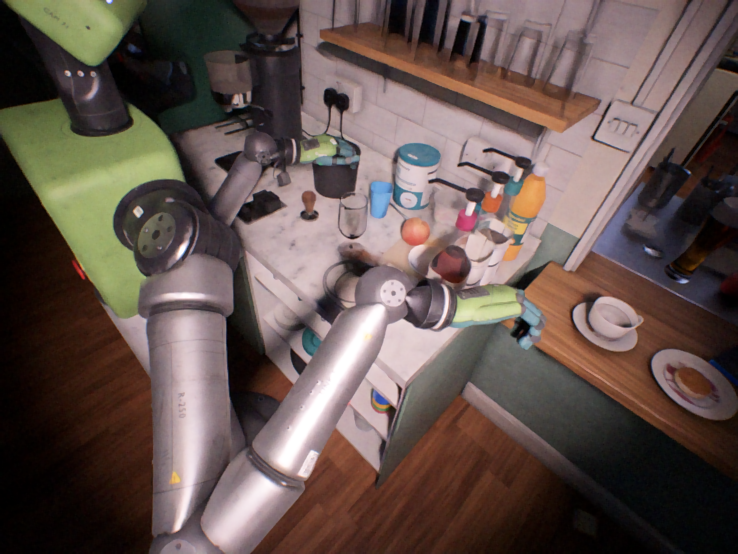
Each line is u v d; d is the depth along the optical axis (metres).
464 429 1.643
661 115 0.763
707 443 0.746
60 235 2.254
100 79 0.498
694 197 1.266
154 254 0.458
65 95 0.494
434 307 0.449
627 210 1.331
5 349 1.712
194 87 1.267
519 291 0.557
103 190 0.476
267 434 0.394
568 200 0.991
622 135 0.819
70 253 2.160
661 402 0.802
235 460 0.390
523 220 0.972
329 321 0.905
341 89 1.301
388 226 1.143
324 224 1.122
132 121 0.564
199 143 1.390
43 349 1.729
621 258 1.136
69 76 0.487
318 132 1.536
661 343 0.917
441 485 1.477
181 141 1.375
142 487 1.381
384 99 1.249
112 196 0.487
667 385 0.815
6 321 1.813
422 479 1.486
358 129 1.398
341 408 0.412
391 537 1.343
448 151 1.174
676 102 0.737
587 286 1.036
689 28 0.690
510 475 1.527
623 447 1.257
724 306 1.029
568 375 1.272
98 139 0.522
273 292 1.284
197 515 0.371
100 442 1.475
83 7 0.393
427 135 1.199
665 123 0.766
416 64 0.893
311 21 1.305
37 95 2.243
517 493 1.482
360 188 1.276
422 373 0.869
